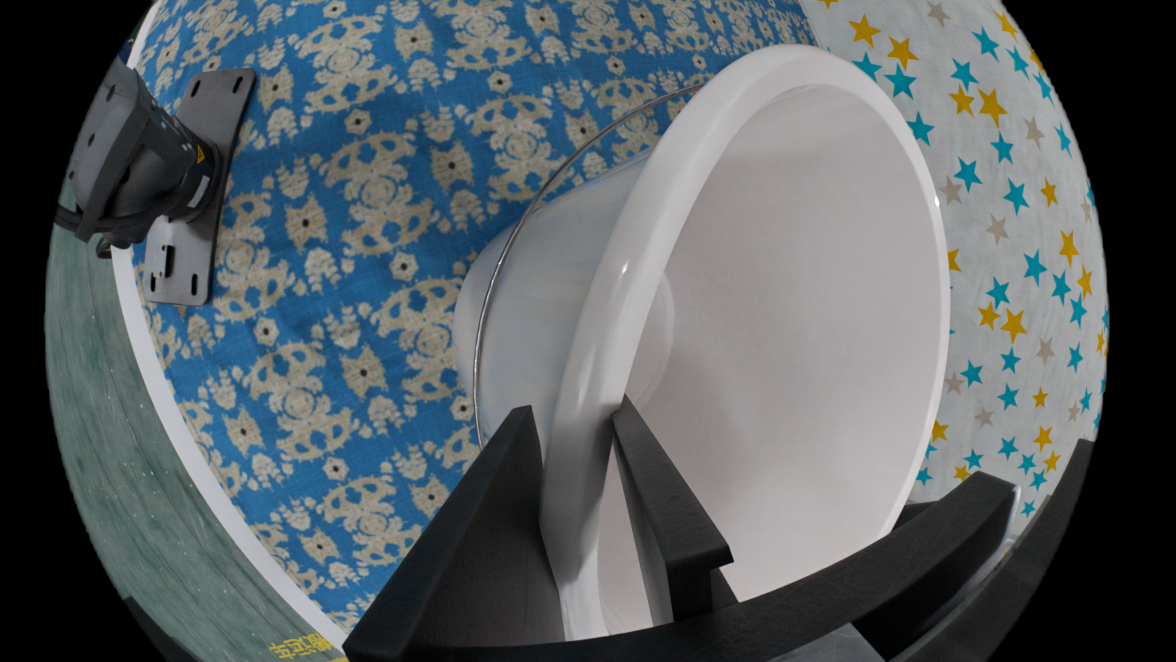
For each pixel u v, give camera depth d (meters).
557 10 0.314
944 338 0.187
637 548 0.068
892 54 0.400
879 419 0.225
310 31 0.221
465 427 0.328
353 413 0.285
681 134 0.071
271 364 0.251
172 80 0.158
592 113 0.345
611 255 0.069
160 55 0.134
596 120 0.348
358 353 0.283
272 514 0.254
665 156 0.070
